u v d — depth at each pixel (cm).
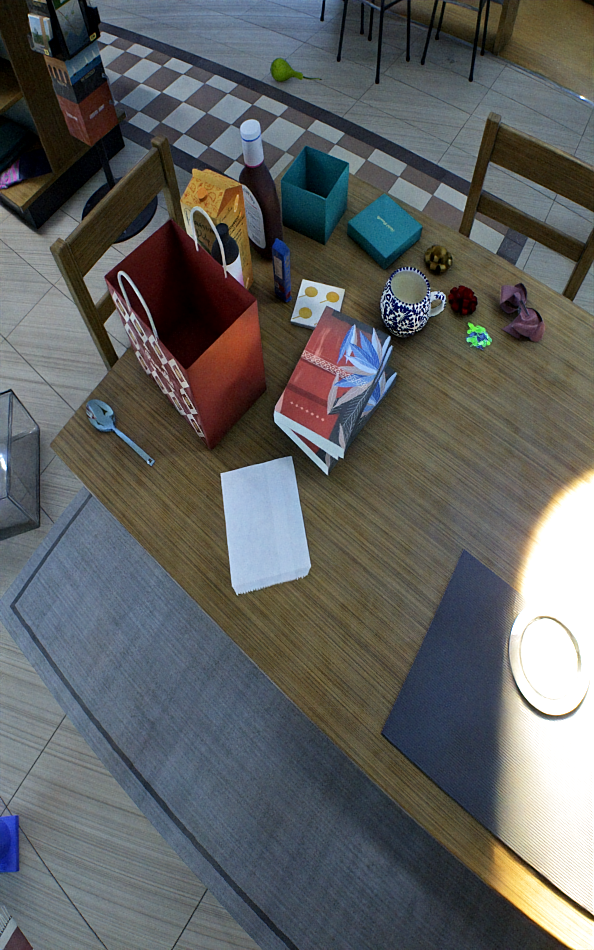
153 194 120.1
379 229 103.5
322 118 254.6
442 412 87.5
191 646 146.0
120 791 130.6
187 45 298.1
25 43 180.1
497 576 74.5
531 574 74.7
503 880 58.1
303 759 132.2
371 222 104.5
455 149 240.0
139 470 85.3
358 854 121.9
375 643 71.7
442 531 78.3
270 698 139.2
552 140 243.2
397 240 101.9
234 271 83.2
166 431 88.4
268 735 135.2
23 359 195.8
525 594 73.5
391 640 71.8
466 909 114.6
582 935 53.9
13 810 128.2
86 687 142.0
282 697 139.2
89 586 154.8
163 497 83.0
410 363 92.2
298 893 118.7
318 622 73.4
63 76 172.3
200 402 75.7
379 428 86.7
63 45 159.2
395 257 102.7
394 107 257.2
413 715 67.1
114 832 126.2
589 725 64.7
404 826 124.0
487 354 92.3
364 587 75.2
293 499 81.6
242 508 81.2
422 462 83.6
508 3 255.9
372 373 81.7
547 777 62.5
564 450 83.3
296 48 289.0
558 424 85.4
